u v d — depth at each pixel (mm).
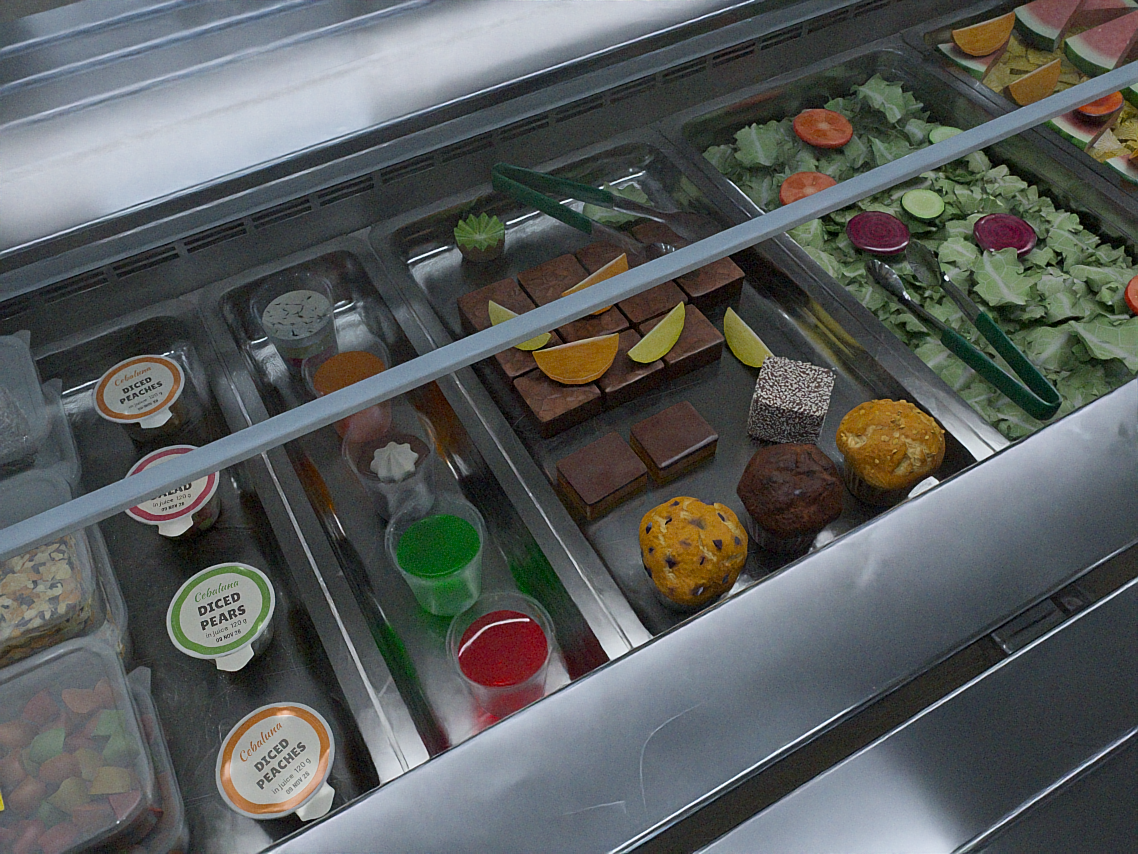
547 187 946
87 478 799
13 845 543
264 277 891
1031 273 878
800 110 1090
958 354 827
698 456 781
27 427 744
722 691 532
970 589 565
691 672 539
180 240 844
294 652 698
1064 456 622
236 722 667
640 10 972
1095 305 895
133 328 859
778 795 616
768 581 573
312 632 685
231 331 866
